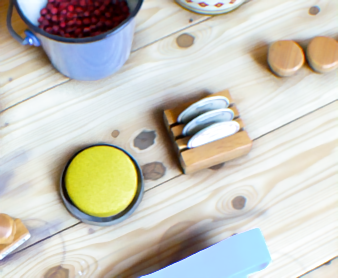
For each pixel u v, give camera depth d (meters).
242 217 0.681
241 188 0.688
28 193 0.716
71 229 0.701
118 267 0.686
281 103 0.703
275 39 0.721
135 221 0.695
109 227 0.697
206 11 0.730
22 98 0.742
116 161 0.688
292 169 0.685
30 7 0.699
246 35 0.726
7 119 0.738
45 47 0.691
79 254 0.694
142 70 0.731
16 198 0.716
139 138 0.714
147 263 0.683
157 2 0.749
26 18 0.645
